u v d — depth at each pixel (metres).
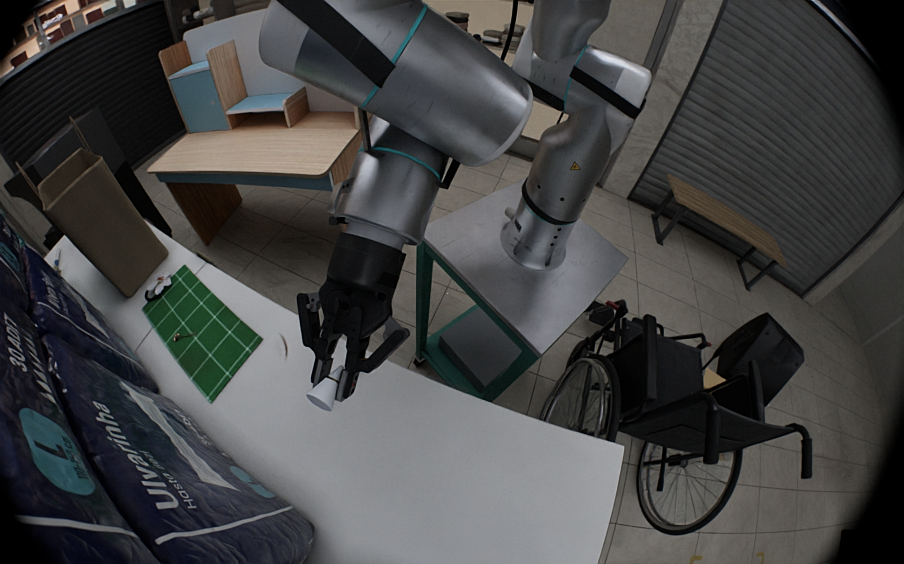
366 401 0.418
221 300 0.495
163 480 0.144
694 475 0.987
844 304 1.904
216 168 1.029
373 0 0.127
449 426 0.405
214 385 0.394
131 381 0.303
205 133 1.255
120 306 0.449
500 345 1.079
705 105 1.454
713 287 1.786
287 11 0.117
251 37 1.007
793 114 1.026
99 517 0.057
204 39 0.975
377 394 0.426
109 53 1.336
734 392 0.677
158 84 2.108
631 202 2.316
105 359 0.256
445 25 0.158
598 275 0.606
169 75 0.967
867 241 0.964
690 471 1.003
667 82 1.467
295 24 0.125
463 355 1.046
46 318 0.160
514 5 0.183
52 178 0.312
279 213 1.885
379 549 0.289
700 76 1.329
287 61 0.149
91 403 0.142
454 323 1.236
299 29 0.128
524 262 0.598
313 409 0.401
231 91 1.150
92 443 0.109
